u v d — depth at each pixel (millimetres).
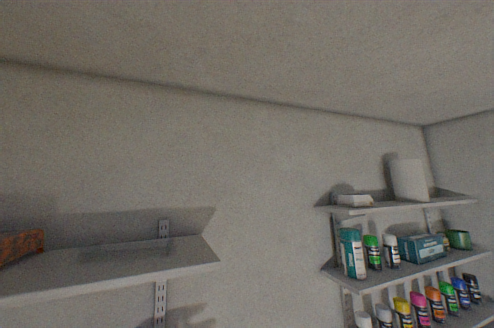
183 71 546
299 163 760
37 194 462
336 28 406
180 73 555
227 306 566
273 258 646
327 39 436
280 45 452
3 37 412
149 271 319
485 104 827
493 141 881
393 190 933
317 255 710
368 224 831
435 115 951
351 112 888
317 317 663
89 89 544
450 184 1009
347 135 890
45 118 496
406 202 800
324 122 853
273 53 479
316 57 497
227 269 586
